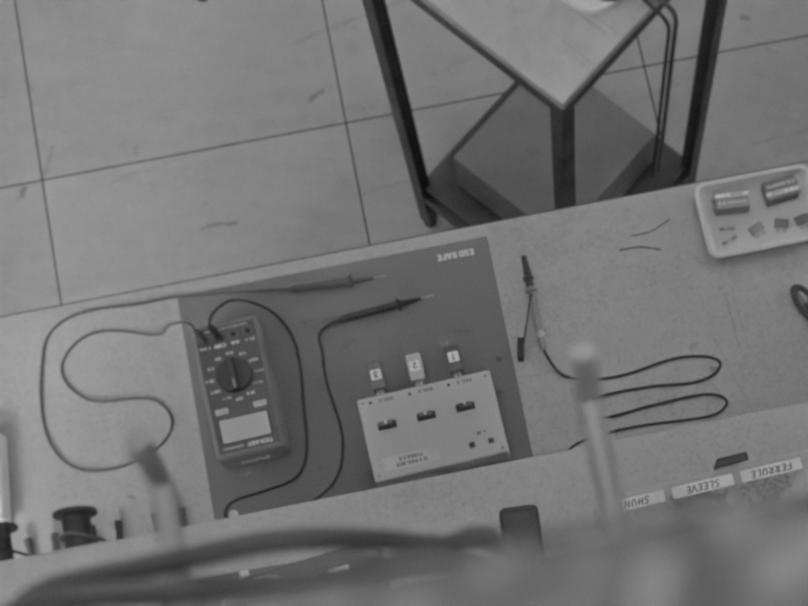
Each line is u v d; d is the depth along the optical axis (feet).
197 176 8.273
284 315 5.497
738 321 5.509
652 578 0.294
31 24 8.440
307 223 8.225
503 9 5.493
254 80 8.384
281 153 8.302
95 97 8.359
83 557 4.127
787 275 5.544
